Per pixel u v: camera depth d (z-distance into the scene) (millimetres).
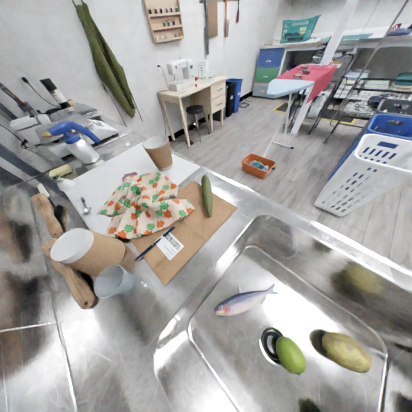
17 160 590
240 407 331
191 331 425
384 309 319
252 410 327
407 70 2317
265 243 501
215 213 402
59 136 662
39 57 1188
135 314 278
